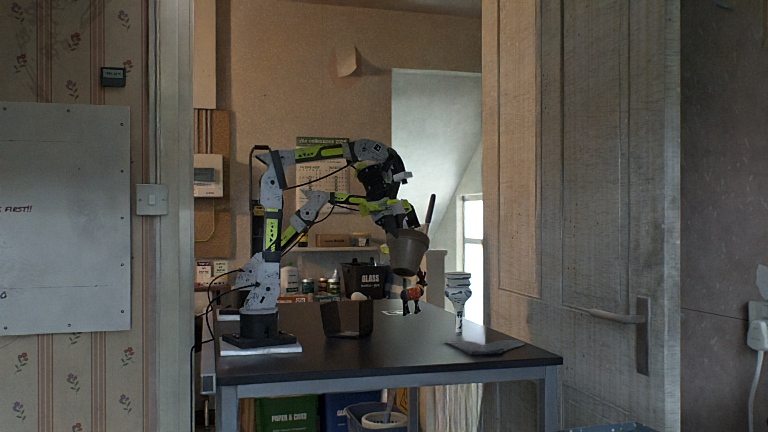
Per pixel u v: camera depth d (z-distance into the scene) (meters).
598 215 1.560
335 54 3.930
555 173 1.753
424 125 4.570
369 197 1.784
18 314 1.803
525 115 1.925
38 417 1.877
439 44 4.101
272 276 1.722
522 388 1.948
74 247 1.839
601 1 1.546
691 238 1.523
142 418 1.949
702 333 1.491
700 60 1.495
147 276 1.952
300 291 3.881
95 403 1.916
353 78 3.959
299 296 3.515
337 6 3.933
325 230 3.918
